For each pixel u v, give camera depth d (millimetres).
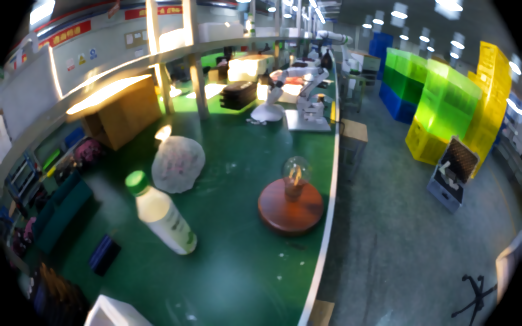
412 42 9366
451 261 619
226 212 405
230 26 693
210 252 323
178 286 255
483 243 508
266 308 233
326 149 594
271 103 714
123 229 338
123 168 526
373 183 1412
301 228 336
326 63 1774
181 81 1489
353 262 890
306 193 407
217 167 531
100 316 102
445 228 879
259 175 503
